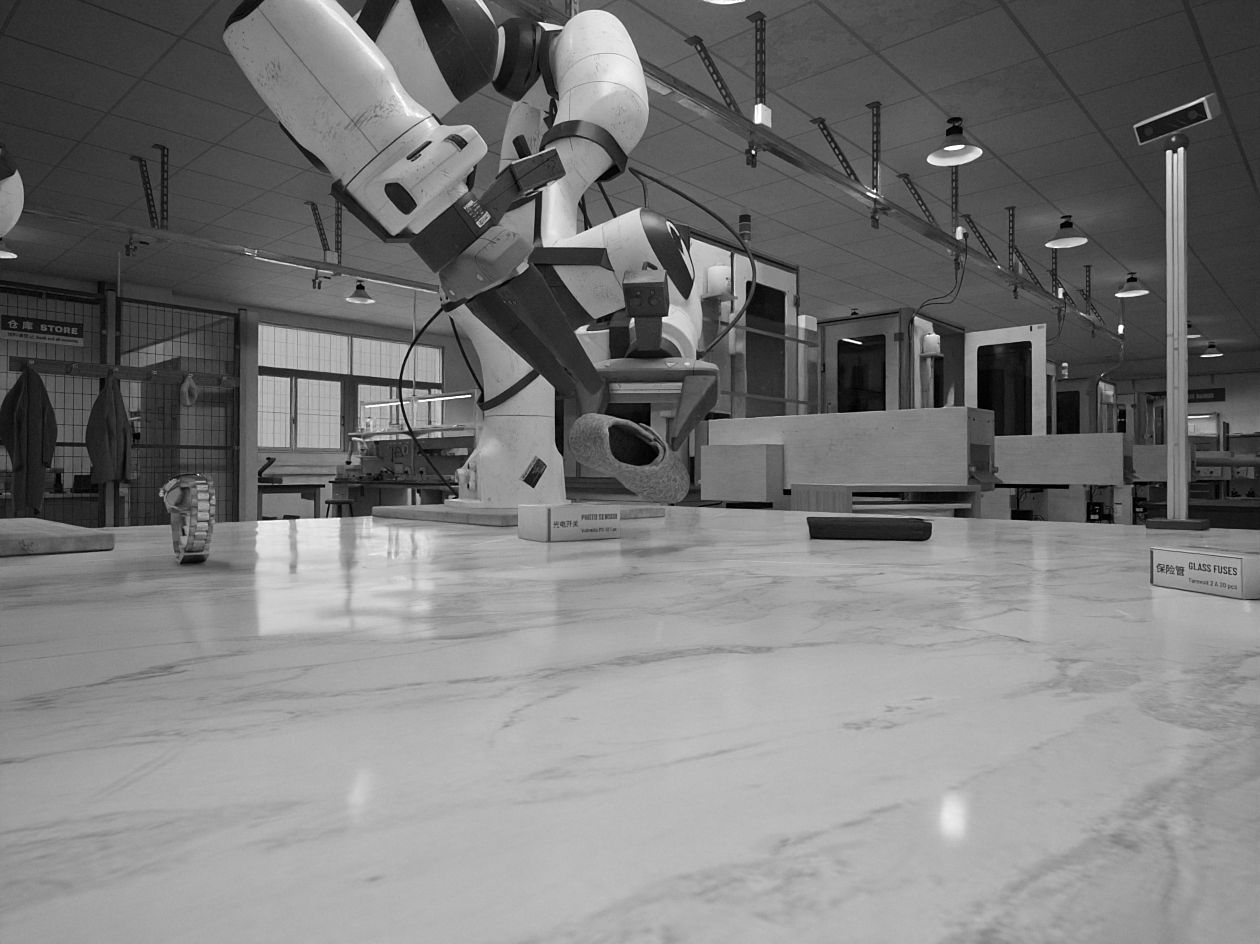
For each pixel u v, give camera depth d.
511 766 0.193
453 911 0.129
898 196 6.155
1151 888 0.137
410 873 0.141
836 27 3.819
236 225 6.920
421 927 0.125
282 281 8.959
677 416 0.718
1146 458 6.170
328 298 9.836
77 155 5.391
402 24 0.604
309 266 5.879
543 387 1.224
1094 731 0.220
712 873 0.142
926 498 2.598
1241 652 0.317
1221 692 0.259
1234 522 3.590
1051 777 0.187
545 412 1.227
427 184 0.524
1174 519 1.021
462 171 0.538
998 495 6.838
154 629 0.359
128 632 0.352
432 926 0.125
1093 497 8.700
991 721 0.229
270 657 0.305
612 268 0.867
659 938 0.122
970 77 4.299
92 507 5.736
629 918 0.127
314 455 10.897
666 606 0.423
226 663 0.296
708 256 3.471
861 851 0.150
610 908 0.130
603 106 0.941
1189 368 14.425
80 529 0.752
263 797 0.174
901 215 4.665
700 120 4.833
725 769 0.191
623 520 1.171
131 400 8.425
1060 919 0.127
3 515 5.352
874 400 5.171
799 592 0.473
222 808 0.169
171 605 0.423
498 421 1.211
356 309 10.500
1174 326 1.029
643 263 0.825
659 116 4.780
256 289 9.357
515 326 0.674
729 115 3.389
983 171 5.641
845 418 2.906
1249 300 9.832
